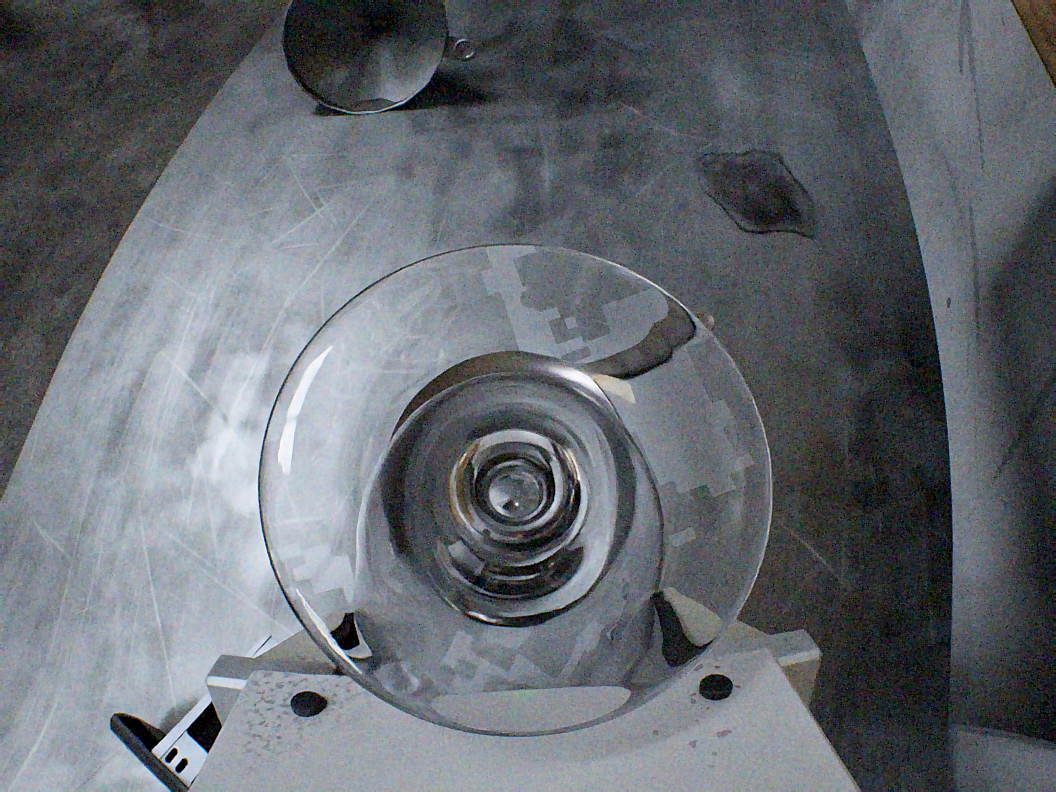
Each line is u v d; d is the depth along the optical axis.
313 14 0.421
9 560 0.296
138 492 0.320
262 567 0.305
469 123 0.449
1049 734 0.313
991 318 0.462
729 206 0.416
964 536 0.451
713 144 0.444
